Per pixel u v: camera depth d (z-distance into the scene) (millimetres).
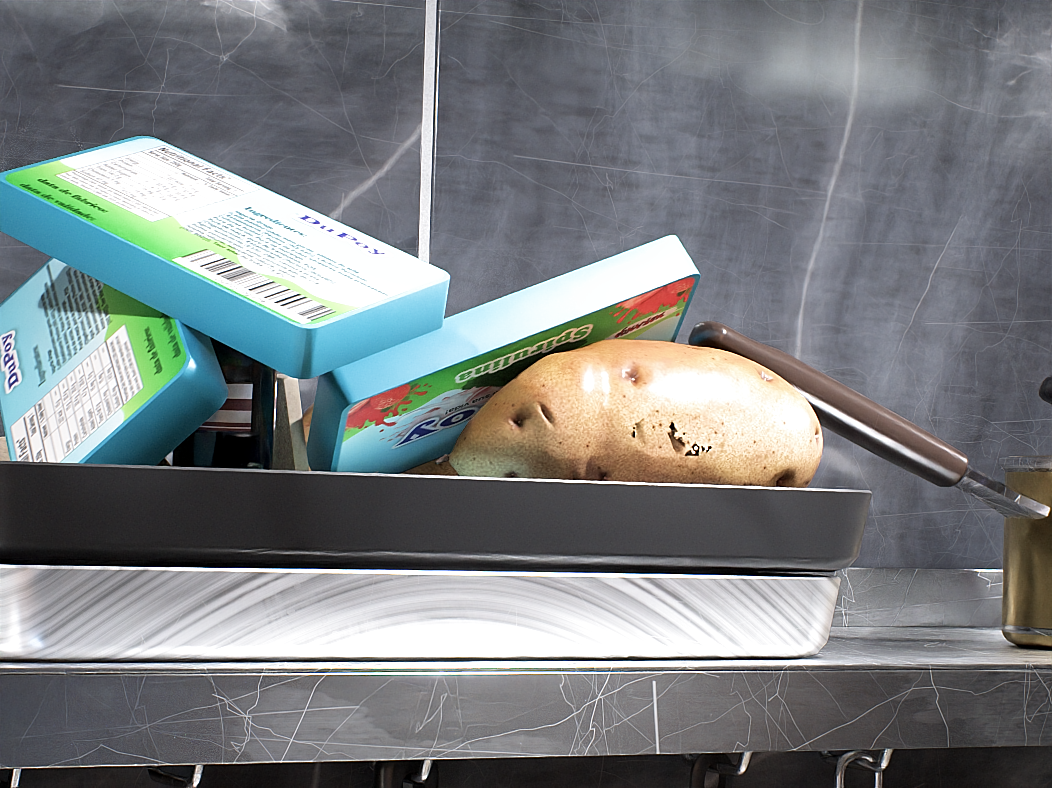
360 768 1144
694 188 1231
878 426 1062
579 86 1203
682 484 922
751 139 1247
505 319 975
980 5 1314
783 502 942
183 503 837
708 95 1236
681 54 1230
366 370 956
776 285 1252
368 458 998
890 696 946
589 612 909
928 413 1292
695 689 908
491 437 968
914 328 1289
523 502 893
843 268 1270
